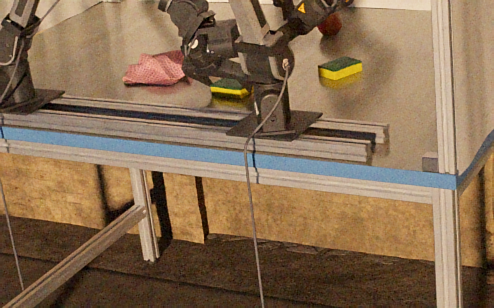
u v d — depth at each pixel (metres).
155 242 3.562
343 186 2.050
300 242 3.589
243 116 2.200
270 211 3.592
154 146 2.206
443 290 2.035
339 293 3.279
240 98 2.381
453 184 1.926
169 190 3.649
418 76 2.393
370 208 3.415
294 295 3.297
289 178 2.107
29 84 2.395
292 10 2.235
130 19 3.061
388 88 2.345
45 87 2.597
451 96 1.862
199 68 2.281
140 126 2.219
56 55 2.824
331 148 2.028
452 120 1.879
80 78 2.630
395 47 2.591
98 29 3.004
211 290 3.396
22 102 2.388
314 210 3.512
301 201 3.521
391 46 2.600
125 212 3.457
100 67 2.692
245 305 3.292
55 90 2.454
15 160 3.916
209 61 2.257
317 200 3.492
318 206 3.499
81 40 2.924
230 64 2.296
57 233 3.857
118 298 3.410
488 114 2.051
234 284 3.396
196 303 3.333
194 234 3.676
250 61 2.076
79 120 2.289
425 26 2.715
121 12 3.140
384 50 2.579
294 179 2.101
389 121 2.175
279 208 3.571
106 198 3.784
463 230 3.303
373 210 3.413
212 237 3.700
